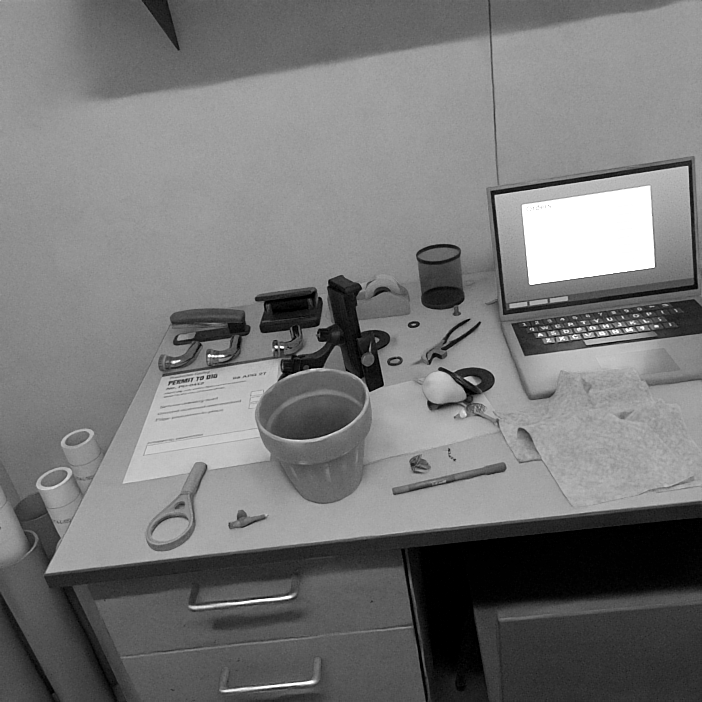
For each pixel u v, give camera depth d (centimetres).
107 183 134.6
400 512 85.2
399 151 131.1
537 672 66.8
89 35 122.1
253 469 97.0
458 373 108.6
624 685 68.3
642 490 81.4
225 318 131.2
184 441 105.5
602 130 129.0
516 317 118.8
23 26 121.6
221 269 143.0
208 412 111.5
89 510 95.0
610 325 112.3
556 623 61.9
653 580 106.4
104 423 161.8
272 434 81.3
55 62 124.3
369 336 104.9
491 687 96.0
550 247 116.2
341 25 120.9
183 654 96.8
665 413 89.5
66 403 159.2
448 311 128.7
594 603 61.7
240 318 131.3
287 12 120.0
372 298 129.1
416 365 114.1
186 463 100.6
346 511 86.8
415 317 128.7
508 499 84.2
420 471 90.3
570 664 66.0
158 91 126.4
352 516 85.9
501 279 117.7
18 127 129.7
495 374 108.1
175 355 130.5
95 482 100.2
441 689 143.8
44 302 146.9
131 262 142.4
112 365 154.2
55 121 129.1
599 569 109.5
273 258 141.7
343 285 102.9
